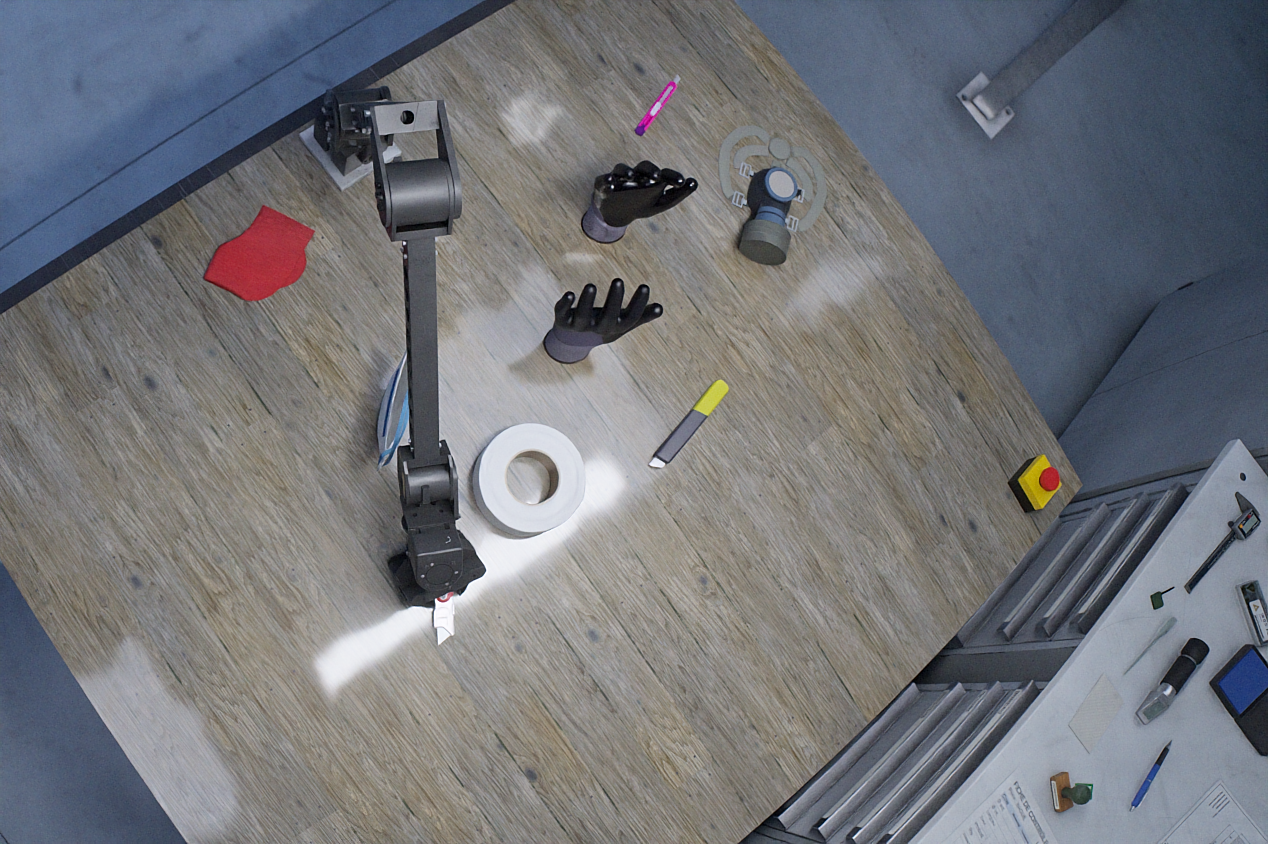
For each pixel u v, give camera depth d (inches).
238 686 58.54
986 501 61.01
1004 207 99.26
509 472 61.77
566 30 69.65
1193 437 64.23
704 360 63.57
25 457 61.93
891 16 105.33
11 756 85.36
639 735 57.63
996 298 96.46
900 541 60.43
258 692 58.46
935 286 64.98
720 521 60.93
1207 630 52.21
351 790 56.98
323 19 103.72
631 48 69.35
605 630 59.30
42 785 84.74
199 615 59.60
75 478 61.63
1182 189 100.55
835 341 63.92
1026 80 93.06
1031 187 100.01
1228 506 54.39
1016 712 54.43
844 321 64.28
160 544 60.65
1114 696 51.25
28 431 62.34
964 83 103.29
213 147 99.96
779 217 63.41
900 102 102.32
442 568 53.32
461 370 63.38
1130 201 99.91
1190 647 51.01
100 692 58.40
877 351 63.75
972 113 101.92
